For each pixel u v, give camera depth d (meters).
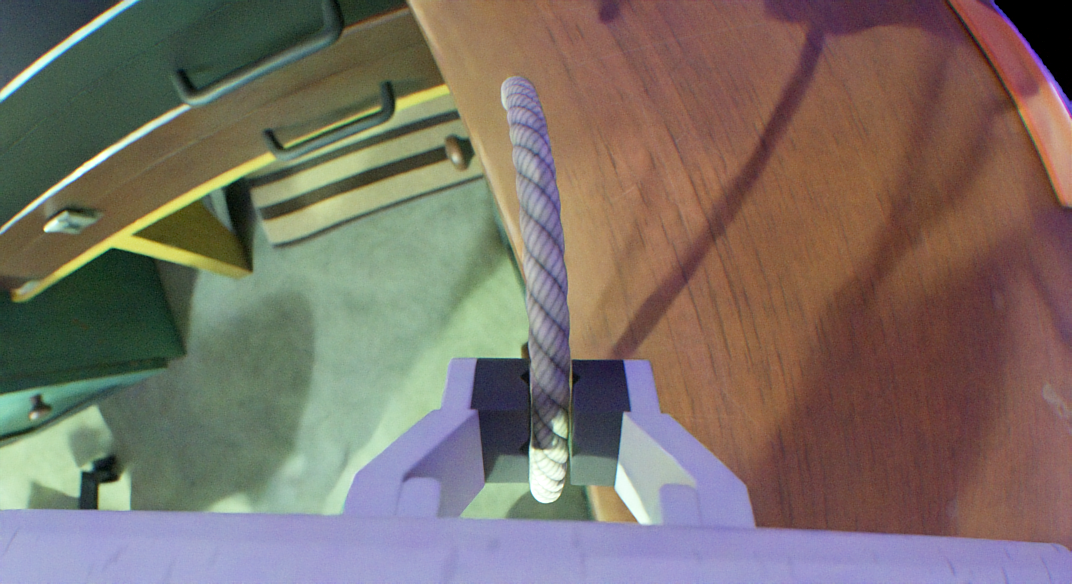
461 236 0.906
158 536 0.084
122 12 0.229
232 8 0.267
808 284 0.166
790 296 0.169
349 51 0.363
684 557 0.067
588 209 0.176
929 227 0.144
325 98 0.433
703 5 0.139
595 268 0.182
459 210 0.893
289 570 0.076
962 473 0.168
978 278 0.142
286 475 1.082
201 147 0.449
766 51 0.140
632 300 0.182
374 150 0.849
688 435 0.091
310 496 1.085
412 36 0.360
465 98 0.172
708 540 0.069
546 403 0.107
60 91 0.278
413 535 0.077
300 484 1.082
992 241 0.134
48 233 0.483
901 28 0.110
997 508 0.166
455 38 0.165
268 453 1.077
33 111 0.284
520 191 0.094
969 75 0.102
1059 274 0.121
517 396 0.104
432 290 0.941
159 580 0.079
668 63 0.152
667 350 0.185
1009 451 0.158
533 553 0.072
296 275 0.974
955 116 0.118
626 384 0.101
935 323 0.155
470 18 0.161
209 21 0.273
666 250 0.175
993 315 0.145
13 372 0.644
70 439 1.151
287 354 1.018
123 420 1.115
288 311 0.995
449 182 0.859
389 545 0.076
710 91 0.152
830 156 0.148
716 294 0.175
